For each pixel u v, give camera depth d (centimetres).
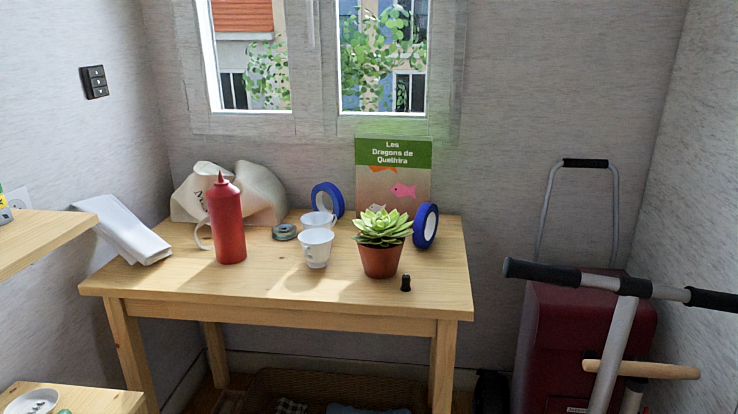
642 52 124.2
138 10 134.3
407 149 127.0
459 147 140.1
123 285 107.8
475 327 164.3
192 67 135.8
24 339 100.1
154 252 112.4
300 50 130.2
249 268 114.8
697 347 106.8
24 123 97.9
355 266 115.4
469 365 171.0
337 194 134.5
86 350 118.8
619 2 120.4
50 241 68.8
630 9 120.7
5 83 93.1
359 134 128.3
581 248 148.0
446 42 124.8
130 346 117.3
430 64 128.1
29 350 101.5
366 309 100.7
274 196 137.7
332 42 128.4
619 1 120.3
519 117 134.6
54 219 75.9
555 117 133.4
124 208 121.6
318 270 113.6
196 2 129.1
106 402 91.4
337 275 111.4
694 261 109.3
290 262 117.4
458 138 138.7
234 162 145.8
